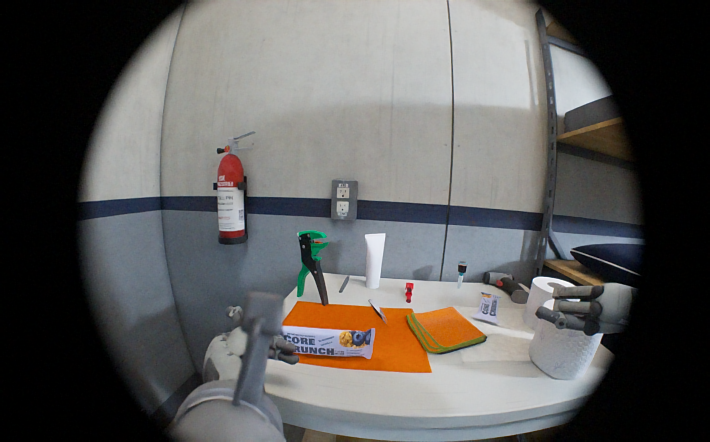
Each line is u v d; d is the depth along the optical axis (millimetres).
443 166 606
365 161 631
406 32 547
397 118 599
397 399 241
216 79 641
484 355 314
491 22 500
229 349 152
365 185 643
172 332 794
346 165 640
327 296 490
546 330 265
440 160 604
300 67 604
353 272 691
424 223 640
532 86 523
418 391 253
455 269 650
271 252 716
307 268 487
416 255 658
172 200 743
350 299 523
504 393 230
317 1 555
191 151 697
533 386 230
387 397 245
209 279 775
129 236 607
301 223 686
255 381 93
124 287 577
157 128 677
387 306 495
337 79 599
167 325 771
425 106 583
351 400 239
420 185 623
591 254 417
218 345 156
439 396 242
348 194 605
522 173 576
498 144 573
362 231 666
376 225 658
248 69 623
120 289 559
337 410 226
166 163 721
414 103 586
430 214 633
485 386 249
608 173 522
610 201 536
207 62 633
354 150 630
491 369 281
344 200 612
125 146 550
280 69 612
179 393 762
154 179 706
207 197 717
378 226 658
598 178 533
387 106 597
